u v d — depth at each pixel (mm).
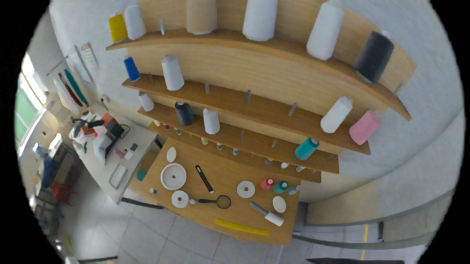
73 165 1059
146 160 1448
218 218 596
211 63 344
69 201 689
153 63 394
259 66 312
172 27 274
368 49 139
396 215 254
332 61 198
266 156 459
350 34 170
